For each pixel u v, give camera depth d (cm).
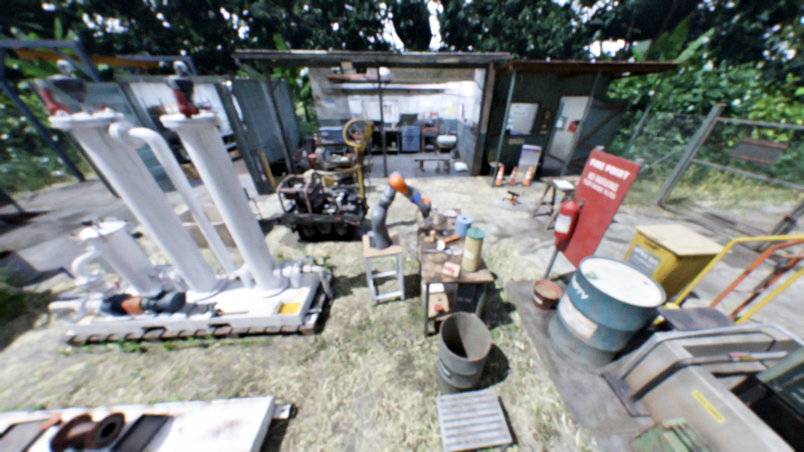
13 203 433.9
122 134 162.3
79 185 577.7
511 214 457.0
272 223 423.4
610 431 169.3
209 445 148.4
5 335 232.6
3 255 290.9
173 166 179.9
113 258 212.8
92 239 197.8
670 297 257.9
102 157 165.3
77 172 584.9
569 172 680.7
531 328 241.2
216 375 201.0
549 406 182.8
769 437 120.9
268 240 377.0
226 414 162.4
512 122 859.5
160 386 193.7
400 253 232.4
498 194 541.3
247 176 638.3
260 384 195.4
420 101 804.9
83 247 357.9
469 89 678.2
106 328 216.9
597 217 204.8
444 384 187.0
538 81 578.9
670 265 227.1
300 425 172.0
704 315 184.8
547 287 265.6
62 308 218.2
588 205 214.6
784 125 323.5
